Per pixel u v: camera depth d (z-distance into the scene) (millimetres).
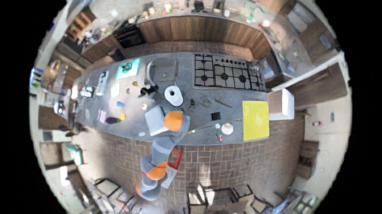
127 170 1588
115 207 1189
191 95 936
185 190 1526
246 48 2137
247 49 2131
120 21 1302
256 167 1576
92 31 1055
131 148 1697
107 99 944
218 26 1534
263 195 1338
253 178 1518
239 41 1875
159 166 451
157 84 961
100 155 1618
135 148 1700
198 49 2094
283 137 1670
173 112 530
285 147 1608
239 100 924
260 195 1355
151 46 2150
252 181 1501
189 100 927
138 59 1021
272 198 1231
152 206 1381
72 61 1188
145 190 485
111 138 1724
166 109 914
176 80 963
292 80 1132
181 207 1405
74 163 1289
